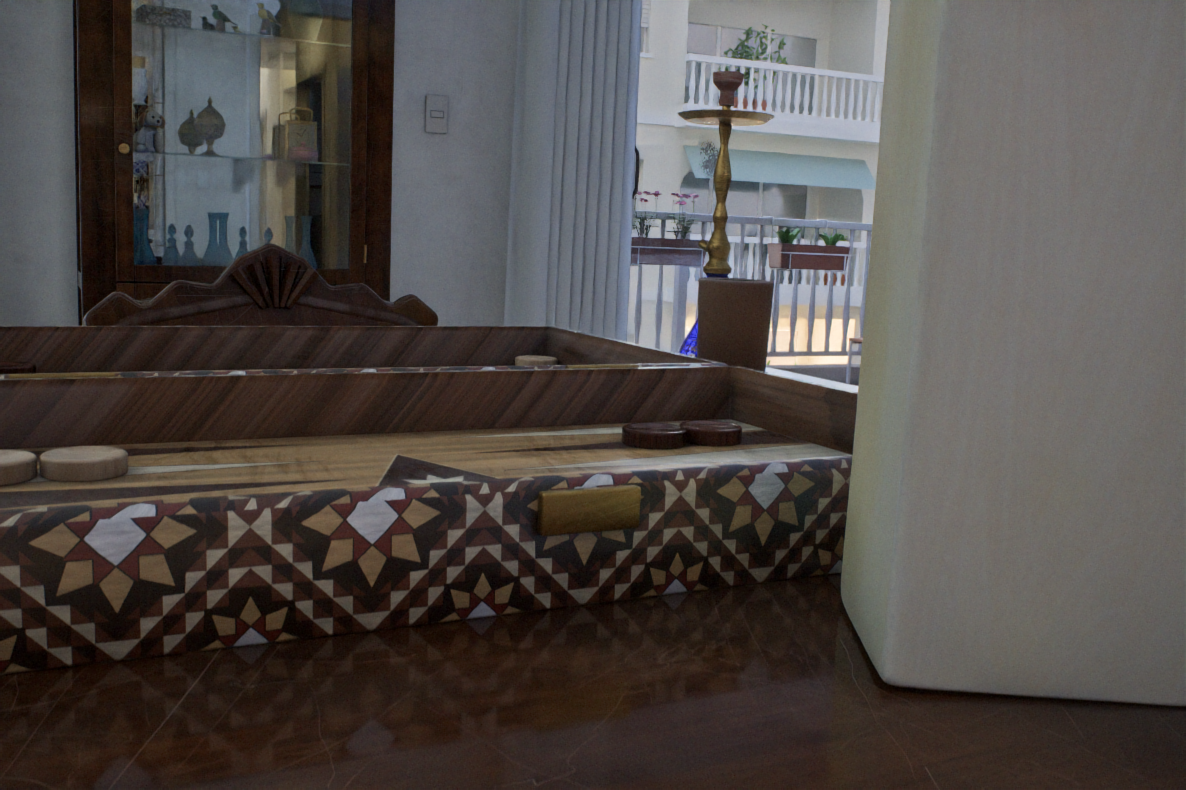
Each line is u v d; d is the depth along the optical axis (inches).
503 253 150.52
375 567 11.08
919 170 9.94
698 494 12.69
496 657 10.63
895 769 8.65
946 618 10.03
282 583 10.68
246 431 19.09
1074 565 9.90
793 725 9.38
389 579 11.16
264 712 9.20
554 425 21.72
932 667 10.10
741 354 31.00
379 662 10.38
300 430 19.51
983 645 10.04
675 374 22.85
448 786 8.10
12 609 9.63
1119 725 9.61
